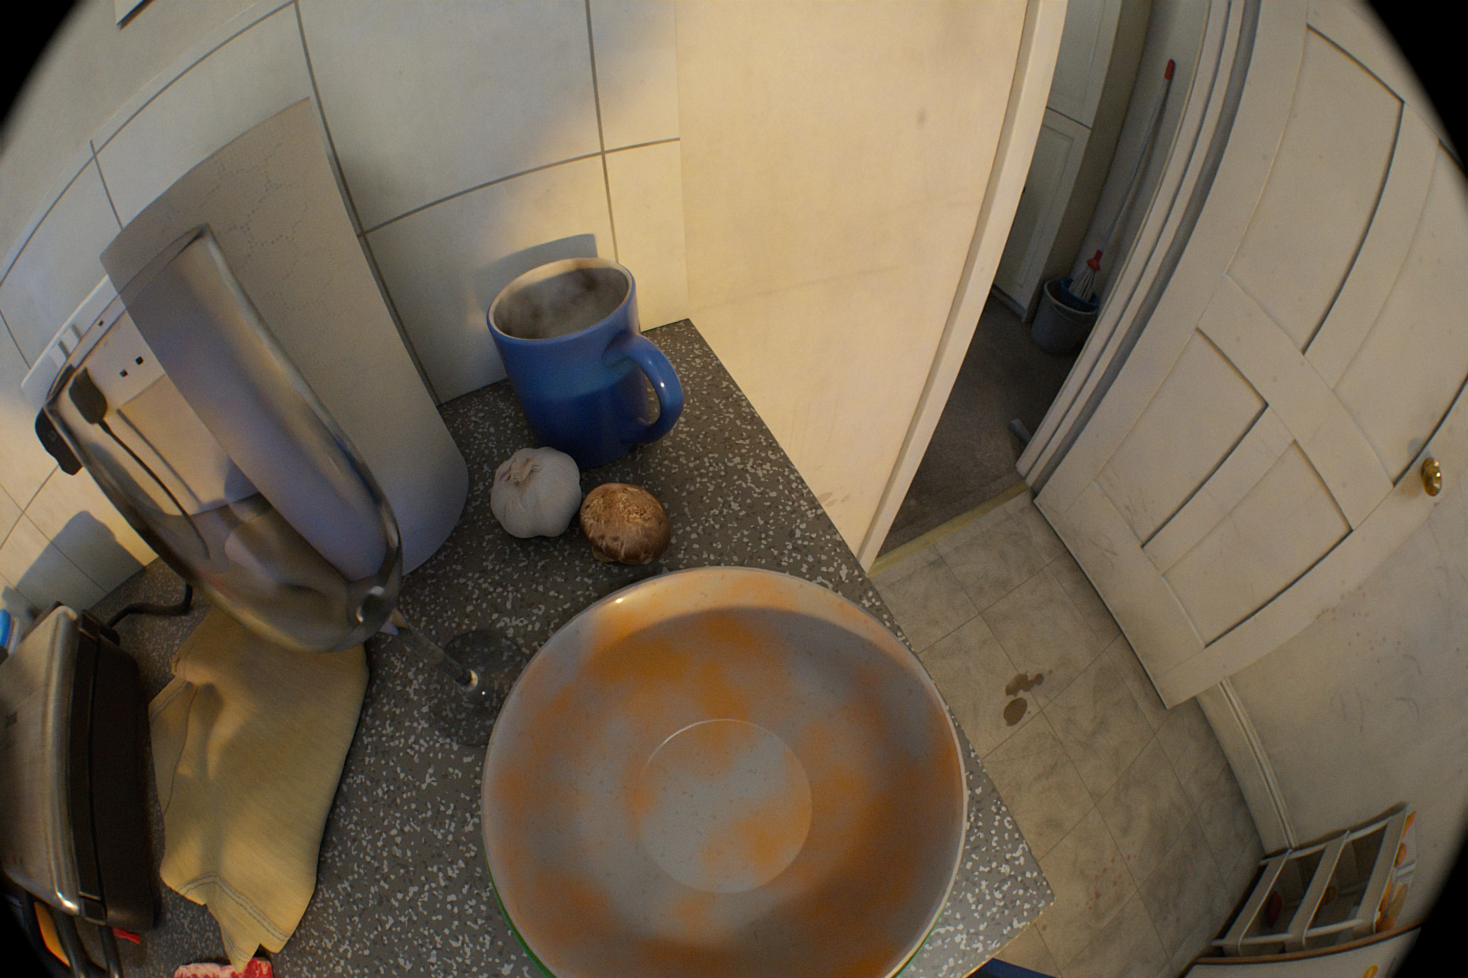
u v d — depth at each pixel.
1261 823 0.676
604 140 0.241
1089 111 1.131
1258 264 0.497
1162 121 1.010
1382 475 0.312
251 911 0.112
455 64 0.168
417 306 0.264
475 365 0.318
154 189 0.102
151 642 0.203
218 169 0.077
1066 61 1.081
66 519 0.150
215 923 0.109
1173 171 0.606
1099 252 1.533
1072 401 1.164
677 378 0.232
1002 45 0.262
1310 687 0.584
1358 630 0.438
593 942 0.120
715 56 0.228
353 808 0.174
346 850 0.161
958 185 0.376
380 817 0.174
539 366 0.222
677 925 0.143
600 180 0.261
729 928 0.143
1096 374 1.045
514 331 0.258
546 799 0.155
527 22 0.167
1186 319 0.716
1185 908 0.640
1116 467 1.054
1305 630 0.611
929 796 0.140
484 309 0.290
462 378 0.320
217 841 0.136
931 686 0.146
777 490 0.281
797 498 0.278
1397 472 0.275
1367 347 0.298
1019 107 0.305
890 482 0.765
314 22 0.105
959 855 0.116
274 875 0.130
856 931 0.125
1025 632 1.157
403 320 0.265
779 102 0.267
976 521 1.355
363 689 0.204
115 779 0.111
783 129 0.285
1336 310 0.346
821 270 0.400
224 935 0.102
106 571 0.206
